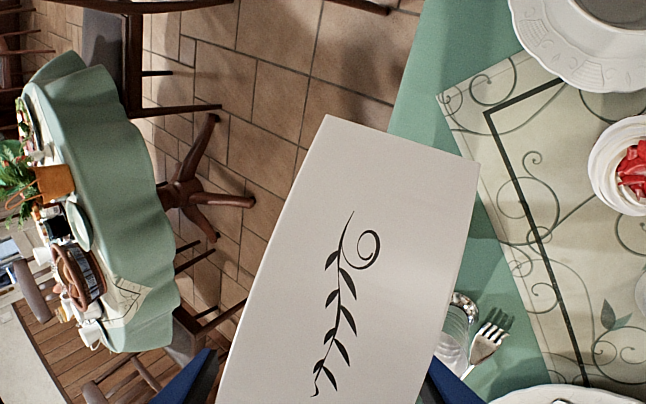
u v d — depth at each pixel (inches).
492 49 9.73
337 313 2.64
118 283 37.90
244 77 55.90
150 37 67.91
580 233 9.79
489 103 10.22
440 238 2.76
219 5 54.20
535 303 11.22
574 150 9.26
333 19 43.72
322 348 2.62
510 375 12.61
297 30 47.31
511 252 11.21
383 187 2.92
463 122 10.84
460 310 12.30
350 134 3.15
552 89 9.12
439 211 2.85
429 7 10.35
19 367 65.50
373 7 36.15
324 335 2.63
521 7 8.31
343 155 3.04
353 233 2.78
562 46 8.20
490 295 12.15
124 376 72.65
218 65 58.58
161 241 39.29
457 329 11.01
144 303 42.02
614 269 9.47
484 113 10.39
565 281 10.44
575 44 8.09
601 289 9.84
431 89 11.14
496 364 12.83
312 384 2.62
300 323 2.66
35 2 106.18
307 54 47.63
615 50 7.64
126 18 40.36
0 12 94.33
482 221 11.52
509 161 10.40
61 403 62.78
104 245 35.78
